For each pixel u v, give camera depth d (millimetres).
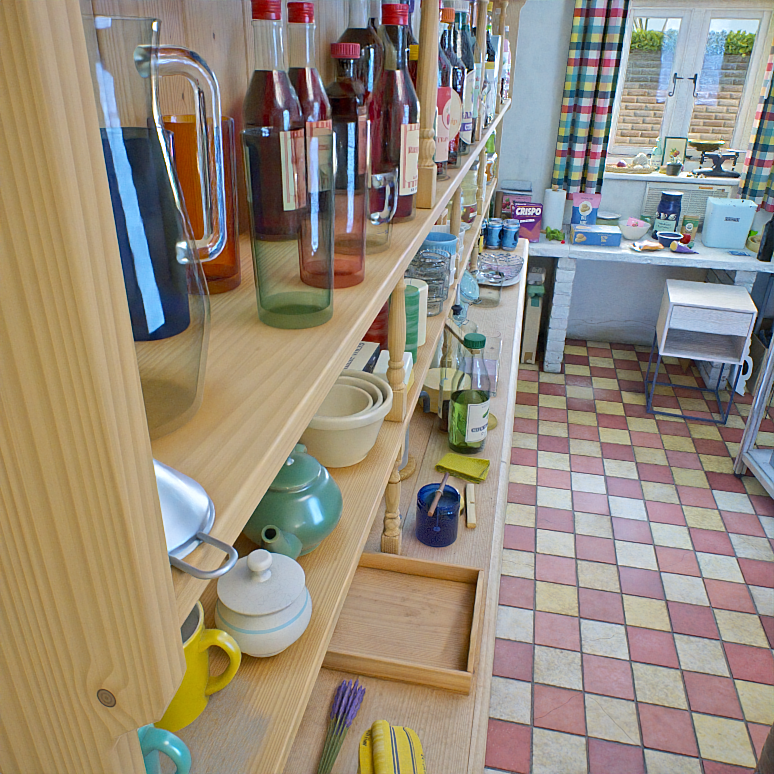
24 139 170
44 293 189
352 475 935
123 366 210
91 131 182
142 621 242
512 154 4188
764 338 3851
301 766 856
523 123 4099
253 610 614
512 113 4087
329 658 976
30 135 169
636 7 3922
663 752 1919
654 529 2805
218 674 637
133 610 240
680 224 4147
